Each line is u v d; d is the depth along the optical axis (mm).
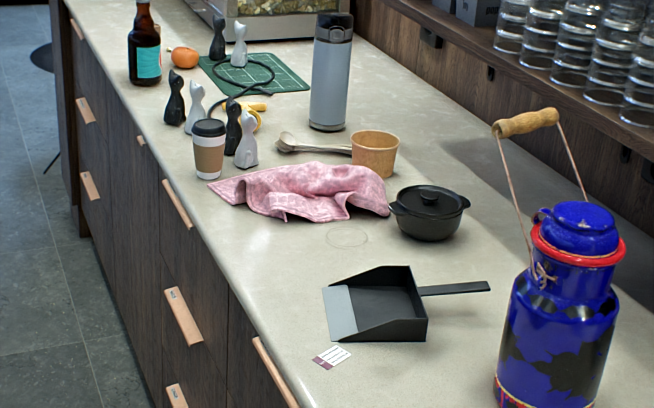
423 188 1574
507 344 1108
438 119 2050
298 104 2078
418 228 1495
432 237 1501
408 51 2350
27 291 2951
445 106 2130
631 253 1540
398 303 1346
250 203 1586
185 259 1763
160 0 2818
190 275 1740
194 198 1617
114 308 2897
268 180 1634
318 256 1461
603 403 1171
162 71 2221
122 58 2289
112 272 2704
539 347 1063
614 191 1676
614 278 1461
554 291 1042
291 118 1996
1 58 5000
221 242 1481
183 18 2654
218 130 1639
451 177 1771
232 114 1760
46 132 4124
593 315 1039
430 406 1142
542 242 1039
